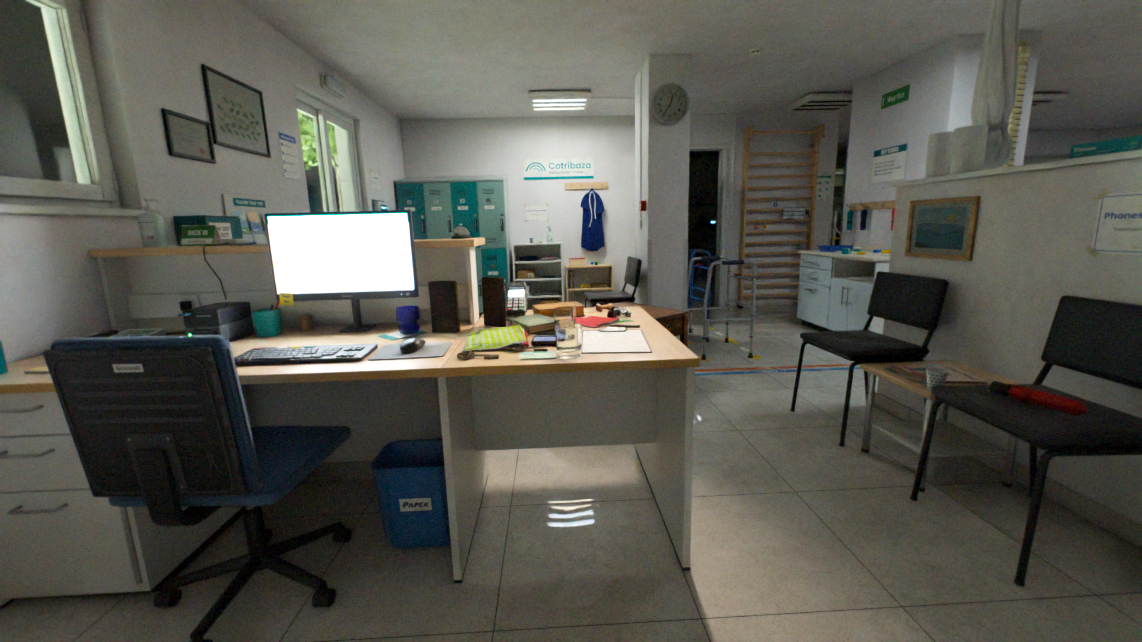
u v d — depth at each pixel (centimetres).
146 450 111.9
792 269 622.3
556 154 582.5
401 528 163.9
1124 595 137.5
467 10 290.3
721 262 372.1
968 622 129.8
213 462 113.6
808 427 254.8
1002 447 204.6
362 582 150.6
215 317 166.8
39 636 133.3
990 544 160.4
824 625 130.1
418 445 178.1
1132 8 312.8
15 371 139.8
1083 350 161.3
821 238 616.4
